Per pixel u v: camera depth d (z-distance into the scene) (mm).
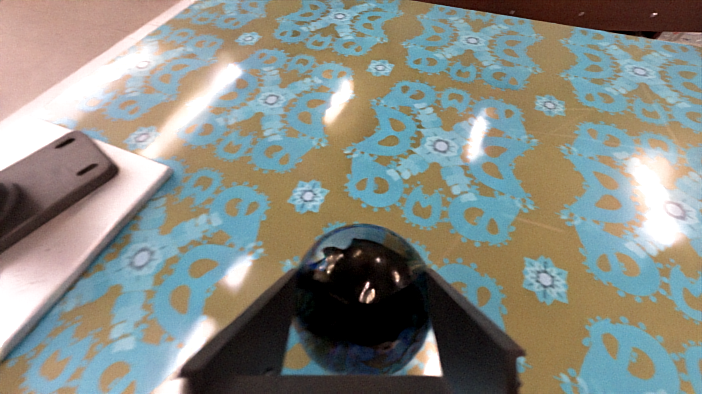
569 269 181
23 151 236
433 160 232
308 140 247
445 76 292
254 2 391
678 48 309
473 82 285
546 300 171
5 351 159
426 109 265
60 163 215
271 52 323
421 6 374
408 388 51
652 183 215
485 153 235
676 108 258
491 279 179
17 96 1417
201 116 268
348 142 245
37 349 163
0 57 1615
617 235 193
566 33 330
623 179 217
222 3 392
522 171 224
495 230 197
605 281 176
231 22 363
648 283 175
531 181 218
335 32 344
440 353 100
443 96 275
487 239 193
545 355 156
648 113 256
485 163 229
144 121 266
